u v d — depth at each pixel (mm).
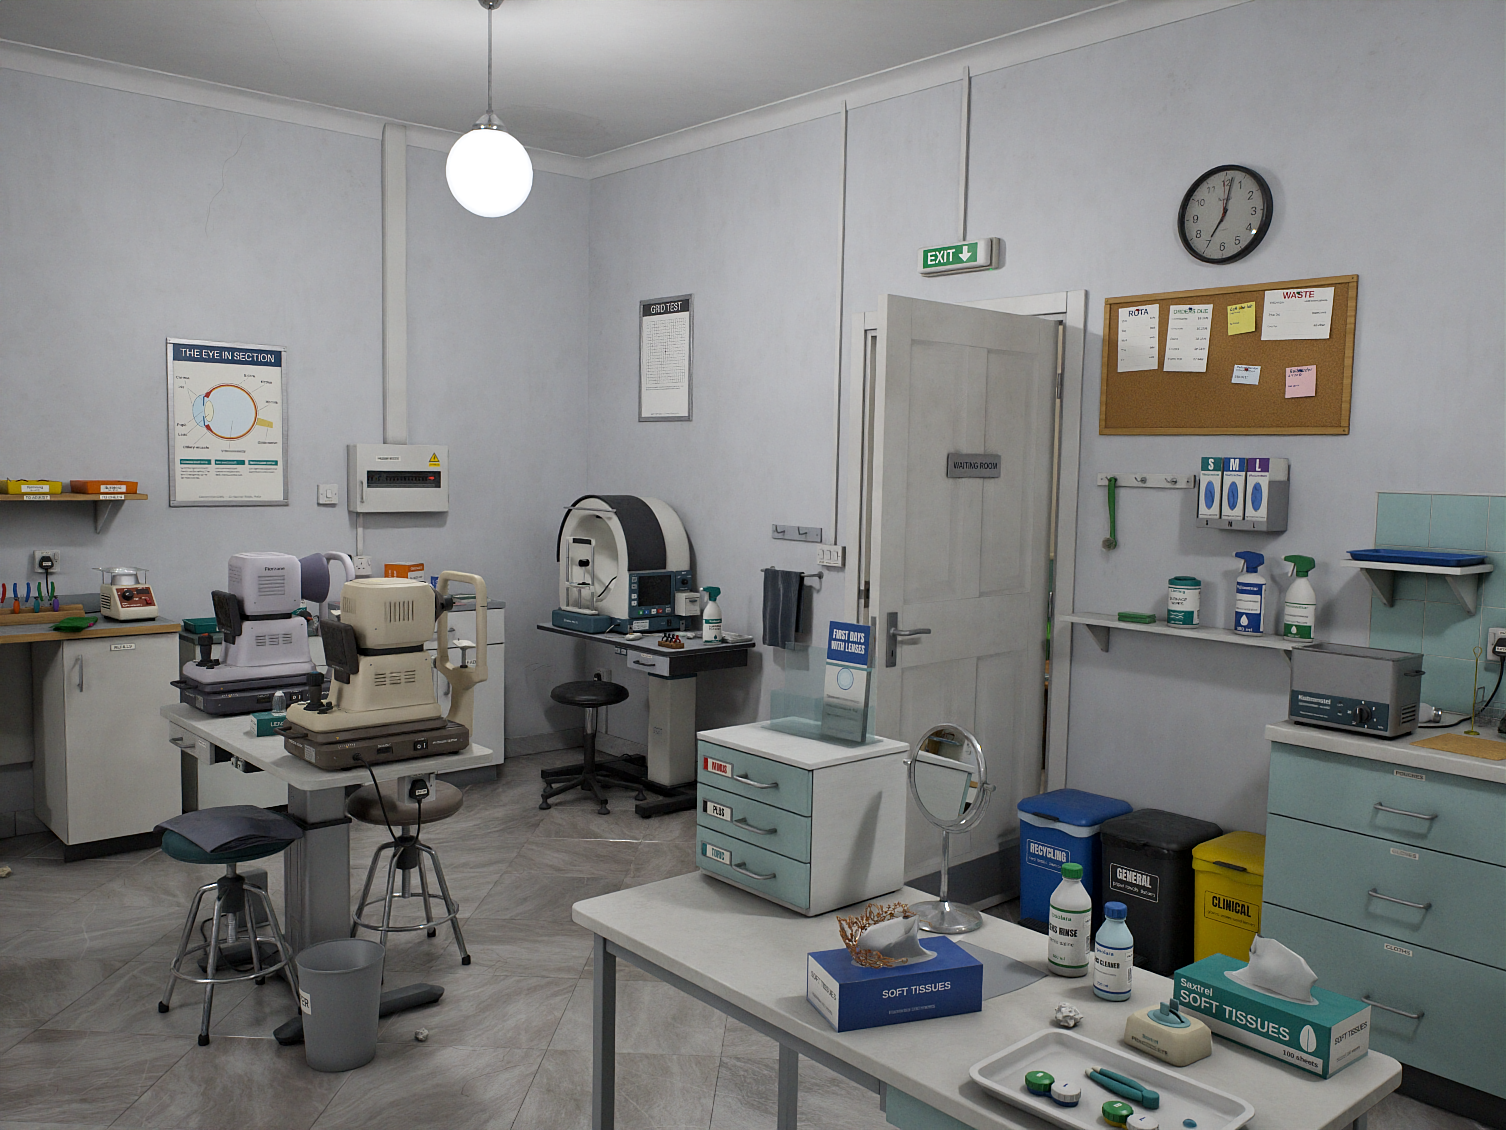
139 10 4390
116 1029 3374
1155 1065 1616
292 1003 3554
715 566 5916
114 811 4745
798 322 5427
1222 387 3981
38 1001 3533
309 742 3135
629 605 5696
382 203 5818
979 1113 1540
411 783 3248
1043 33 4389
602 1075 2226
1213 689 4059
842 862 2217
